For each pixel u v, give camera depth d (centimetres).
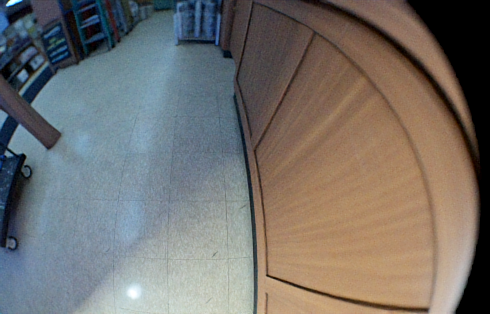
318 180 30.3
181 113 104.9
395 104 8.0
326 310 20.2
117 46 161.6
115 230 77.2
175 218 81.0
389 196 12.2
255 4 38.5
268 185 58.3
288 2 19.1
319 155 29.4
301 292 30.4
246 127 79.2
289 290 35.9
